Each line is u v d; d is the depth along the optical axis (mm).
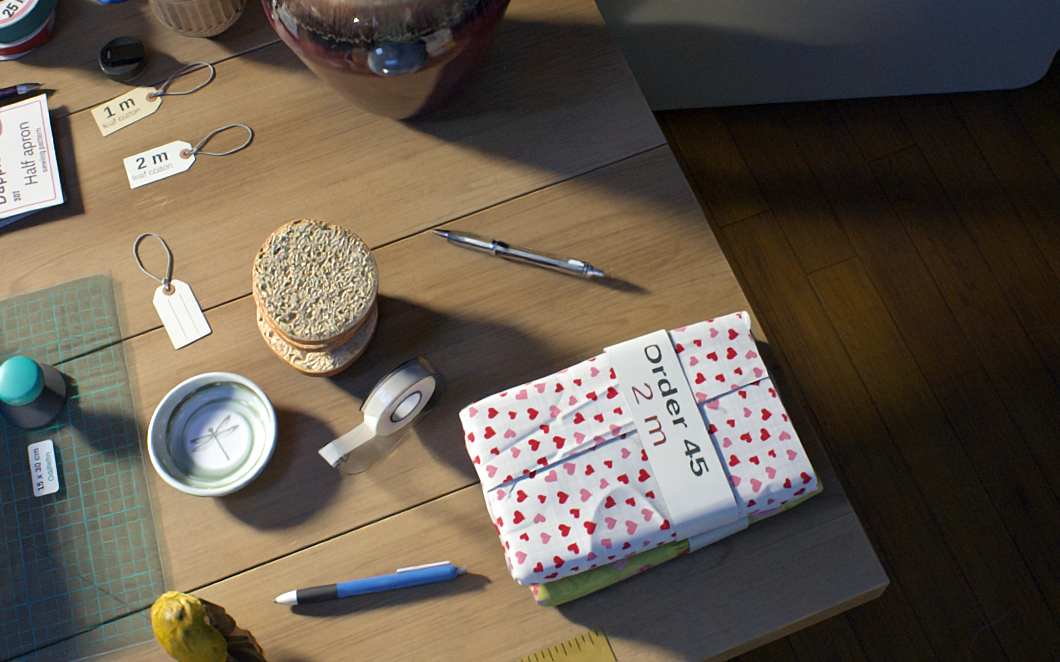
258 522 1083
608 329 1140
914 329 2087
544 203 1189
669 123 2247
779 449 1031
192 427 1108
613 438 1040
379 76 1086
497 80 1242
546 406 1051
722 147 2225
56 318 1157
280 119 1233
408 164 1209
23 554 1078
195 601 923
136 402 1127
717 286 1152
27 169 1208
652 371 1058
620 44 2084
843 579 1050
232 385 1112
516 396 1057
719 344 1066
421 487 1090
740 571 1055
